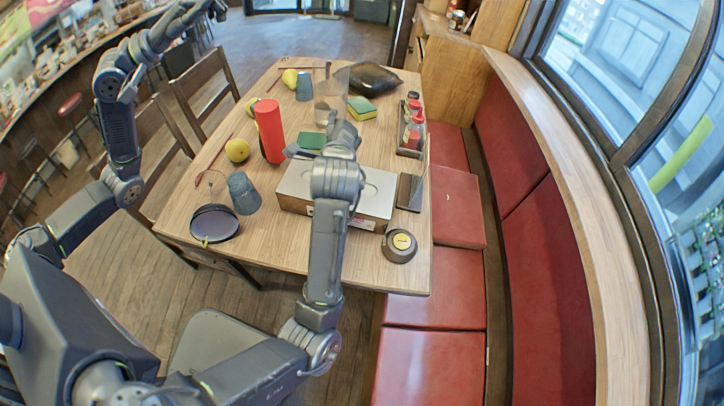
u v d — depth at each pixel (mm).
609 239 319
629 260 293
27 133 777
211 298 1009
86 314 165
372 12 3521
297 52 2658
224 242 483
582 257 319
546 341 437
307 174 534
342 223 340
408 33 1751
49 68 801
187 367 620
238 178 587
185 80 770
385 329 655
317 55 2623
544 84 689
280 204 528
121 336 199
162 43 219
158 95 657
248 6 3770
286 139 685
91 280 870
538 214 607
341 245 345
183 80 759
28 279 89
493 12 796
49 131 1076
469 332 661
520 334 548
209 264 919
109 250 1014
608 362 185
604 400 154
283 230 518
